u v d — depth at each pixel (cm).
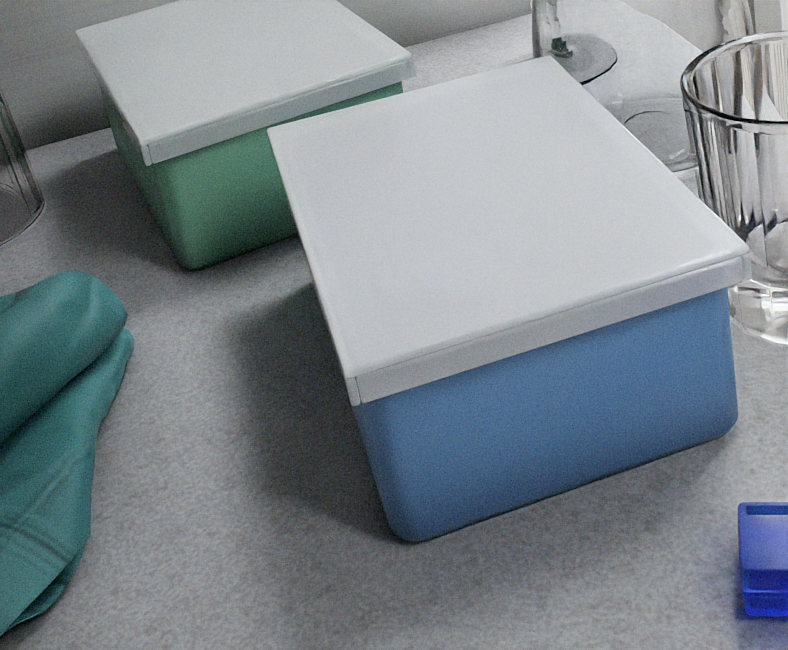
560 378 31.6
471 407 31.0
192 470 36.1
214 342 42.2
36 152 60.1
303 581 31.4
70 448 35.5
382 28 67.1
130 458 37.0
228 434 37.4
